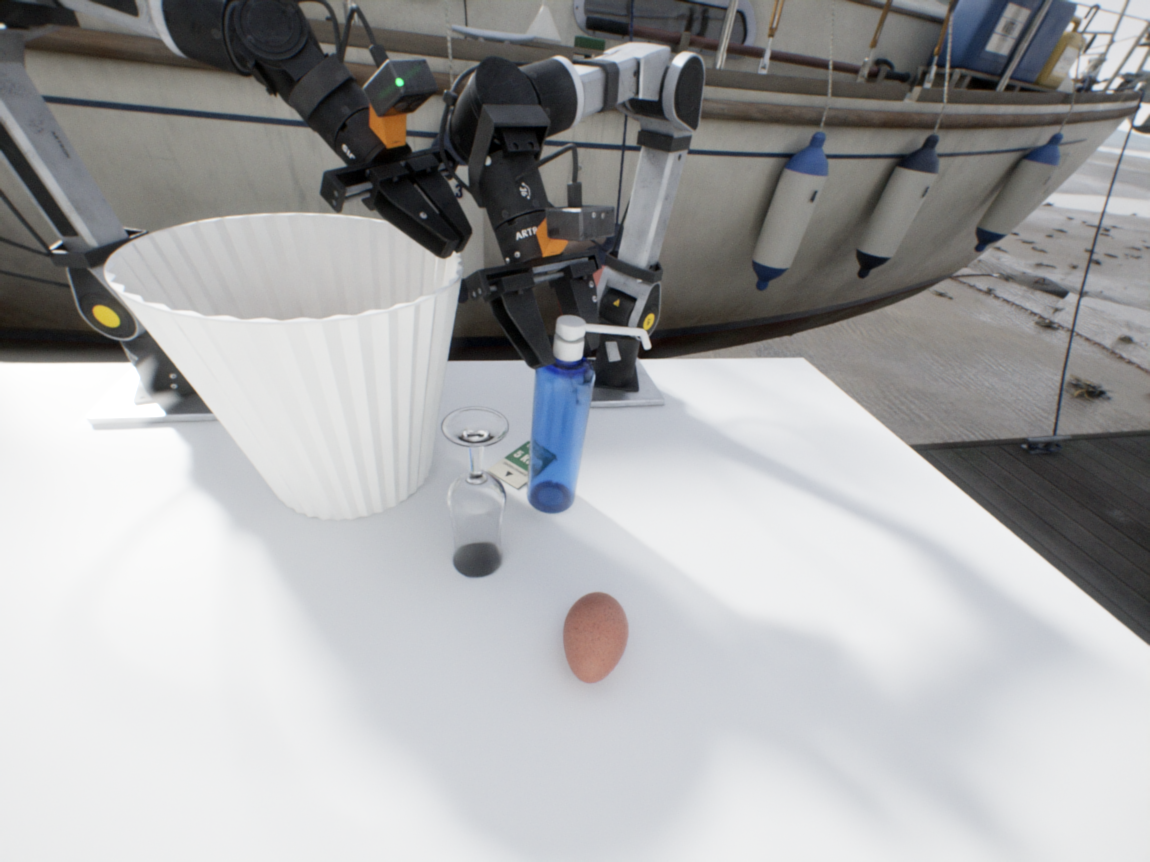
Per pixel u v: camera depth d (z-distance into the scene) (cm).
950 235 257.2
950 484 71.3
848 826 36.1
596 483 62.5
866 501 66.0
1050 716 44.8
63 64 106.9
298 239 53.4
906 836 36.1
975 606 53.9
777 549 57.1
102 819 31.7
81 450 56.7
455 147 43.6
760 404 83.3
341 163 128.9
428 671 41.3
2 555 45.3
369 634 43.3
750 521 60.3
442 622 44.9
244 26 40.0
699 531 57.9
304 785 34.2
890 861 34.8
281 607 44.3
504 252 43.5
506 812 34.3
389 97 38.2
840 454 74.2
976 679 46.8
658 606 49.0
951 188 211.8
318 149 125.8
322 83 40.7
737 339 279.8
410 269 55.1
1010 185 227.8
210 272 48.2
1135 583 171.5
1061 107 214.8
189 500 52.7
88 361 194.1
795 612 50.4
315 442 43.5
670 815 35.3
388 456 48.8
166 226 133.2
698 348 275.6
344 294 57.5
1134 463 235.9
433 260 53.2
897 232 186.7
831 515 62.9
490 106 38.2
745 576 53.4
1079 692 47.1
